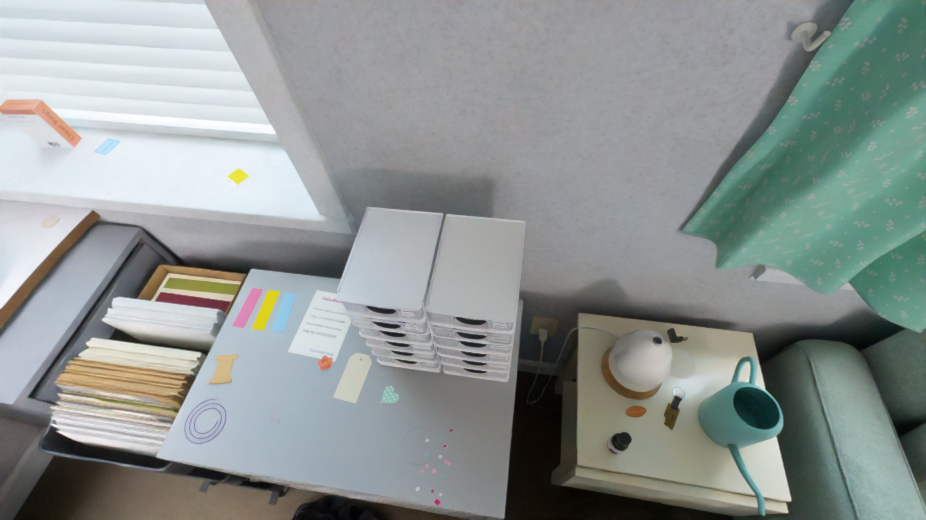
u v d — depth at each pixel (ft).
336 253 3.378
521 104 1.945
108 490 4.510
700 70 1.688
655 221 2.471
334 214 2.833
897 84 1.371
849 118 1.571
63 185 3.163
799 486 2.852
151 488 4.495
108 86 3.204
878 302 2.130
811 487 2.744
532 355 4.584
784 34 1.536
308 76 2.002
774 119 1.732
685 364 3.089
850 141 1.532
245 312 2.884
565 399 4.229
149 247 3.552
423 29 1.722
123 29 2.780
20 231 3.298
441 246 2.019
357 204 2.785
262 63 1.919
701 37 1.585
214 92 3.092
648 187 2.255
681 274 2.877
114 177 3.183
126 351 2.992
